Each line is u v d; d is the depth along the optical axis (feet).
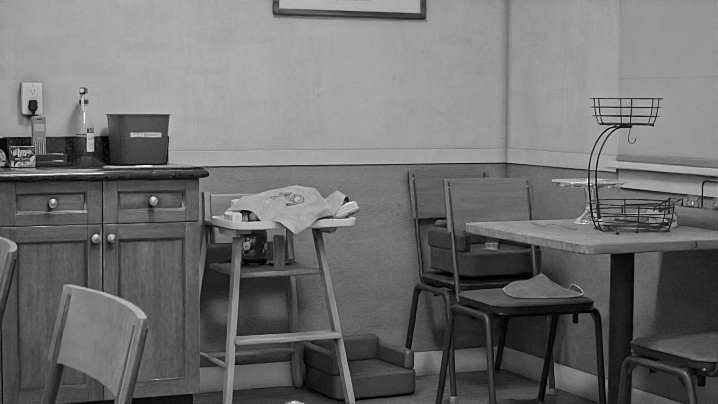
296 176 18.908
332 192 19.128
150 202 16.374
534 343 19.544
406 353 18.535
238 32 18.458
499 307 16.151
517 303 16.191
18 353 15.968
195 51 18.247
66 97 17.628
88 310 6.168
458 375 19.840
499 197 17.794
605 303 17.925
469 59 19.815
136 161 17.236
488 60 19.935
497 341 20.287
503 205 17.791
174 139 18.213
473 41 19.822
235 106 18.508
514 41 19.865
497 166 20.101
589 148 18.185
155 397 16.936
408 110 19.495
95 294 6.141
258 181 18.701
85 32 17.669
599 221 14.328
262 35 18.591
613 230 14.283
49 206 16.018
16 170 15.802
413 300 19.024
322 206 16.895
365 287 19.412
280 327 18.958
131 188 16.355
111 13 17.783
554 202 18.991
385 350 19.017
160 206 16.530
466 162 19.876
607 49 17.759
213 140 18.420
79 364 6.132
